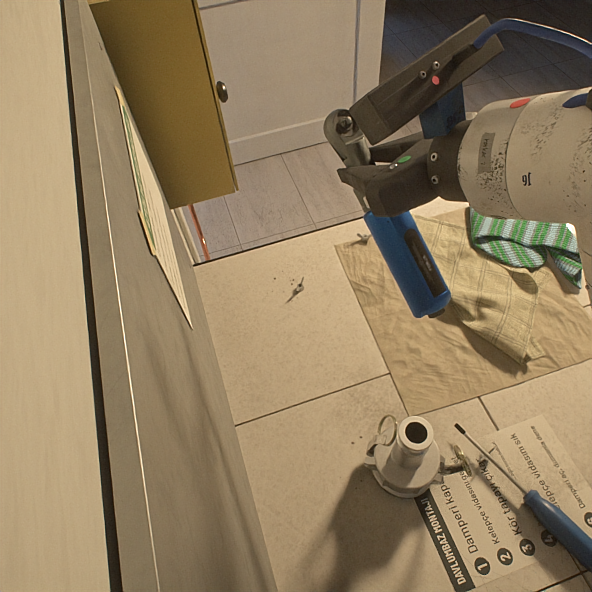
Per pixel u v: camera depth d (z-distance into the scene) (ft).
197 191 2.371
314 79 6.384
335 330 2.412
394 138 7.215
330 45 6.079
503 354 2.285
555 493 1.928
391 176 1.160
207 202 6.617
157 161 2.161
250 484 2.005
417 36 8.876
